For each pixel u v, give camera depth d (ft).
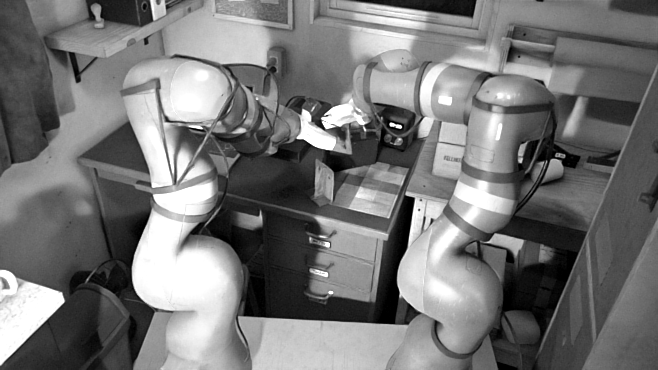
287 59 7.354
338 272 6.306
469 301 3.753
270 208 5.970
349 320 6.700
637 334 3.342
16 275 6.172
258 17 7.116
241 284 4.064
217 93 3.346
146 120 3.470
